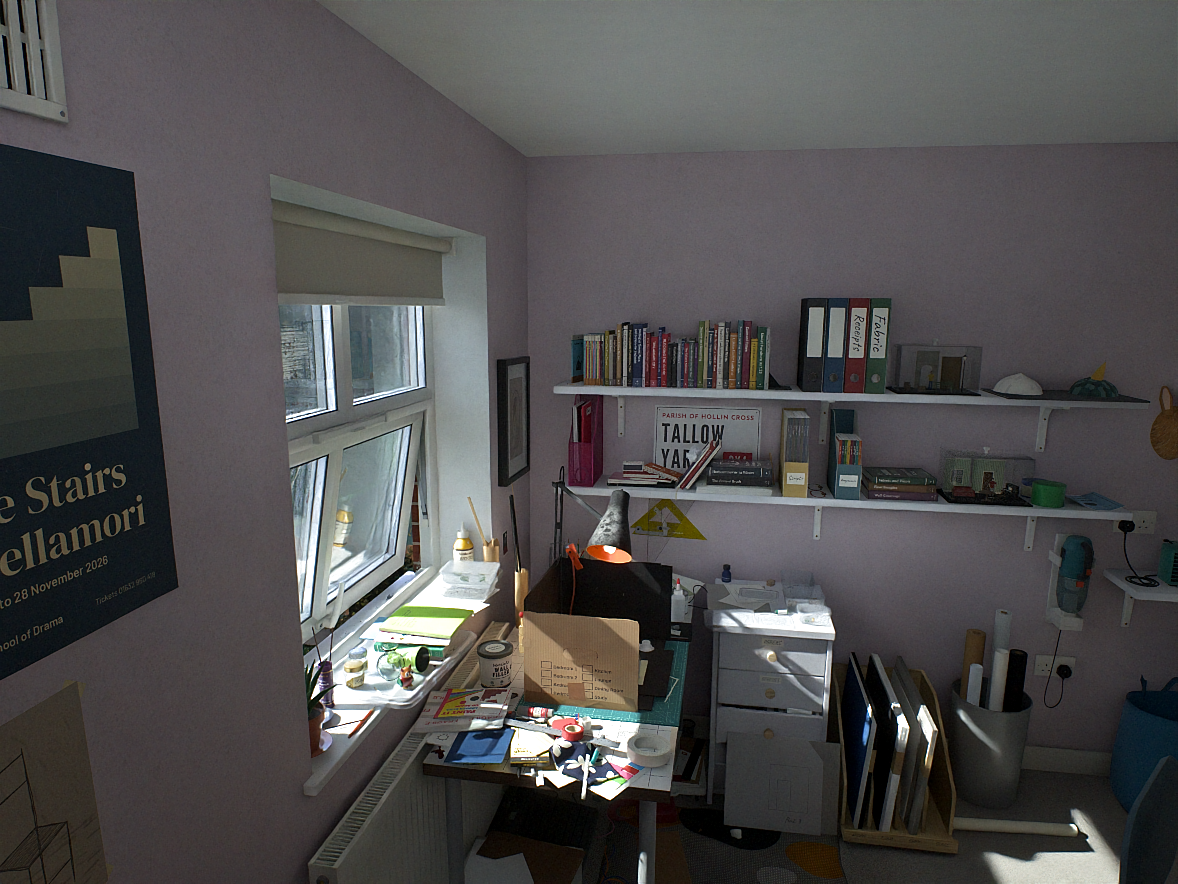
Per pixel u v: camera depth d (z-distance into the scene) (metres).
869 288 2.819
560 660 2.077
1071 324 2.722
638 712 2.065
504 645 2.201
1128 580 2.712
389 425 2.351
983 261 2.735
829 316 2.629
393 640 2.026
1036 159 2.645
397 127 1.812
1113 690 2.932
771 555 3.068
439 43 1.677
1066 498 2.768
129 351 1.018
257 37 1.268
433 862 1.993
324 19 1.472
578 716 1.988
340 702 1.811
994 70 1.830
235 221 1.233
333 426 1.953
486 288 2.527
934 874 2.462
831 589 3.051
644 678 2.235
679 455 3.028
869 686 2.970
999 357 2.785
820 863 2.498
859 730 2.720
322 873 1.477
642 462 2.980
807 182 2.789
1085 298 2.699
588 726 1.980
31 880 0.897
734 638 2.656
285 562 1.415
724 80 1.939
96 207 0.955
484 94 2.081
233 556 1.262
